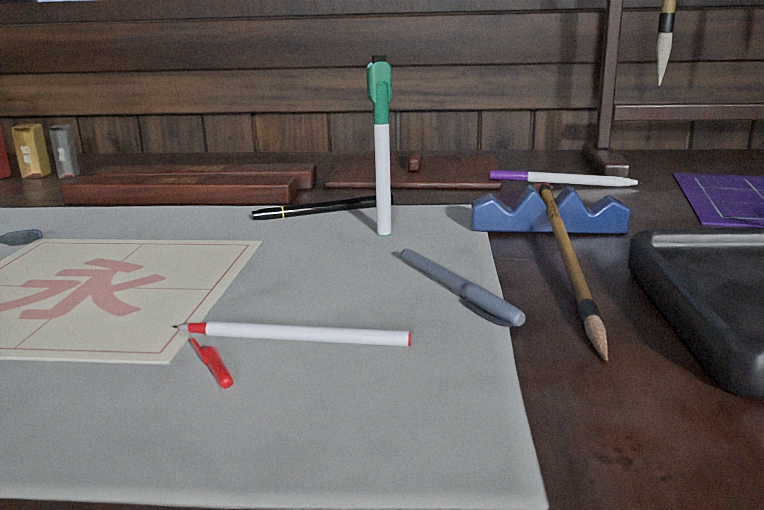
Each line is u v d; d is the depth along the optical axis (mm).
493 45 853
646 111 776
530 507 267
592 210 572
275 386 356
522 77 868
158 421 329
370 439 311
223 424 325
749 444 304
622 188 702
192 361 383
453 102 887
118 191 686
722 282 433
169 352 388
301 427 321
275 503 273
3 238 570
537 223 569
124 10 924
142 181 692
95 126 957
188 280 487
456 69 871
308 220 620
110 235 594
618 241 555
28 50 902
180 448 308
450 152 882
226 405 340
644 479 284
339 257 530
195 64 891
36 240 579
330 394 347
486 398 340
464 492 276
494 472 288
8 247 571
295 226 604
